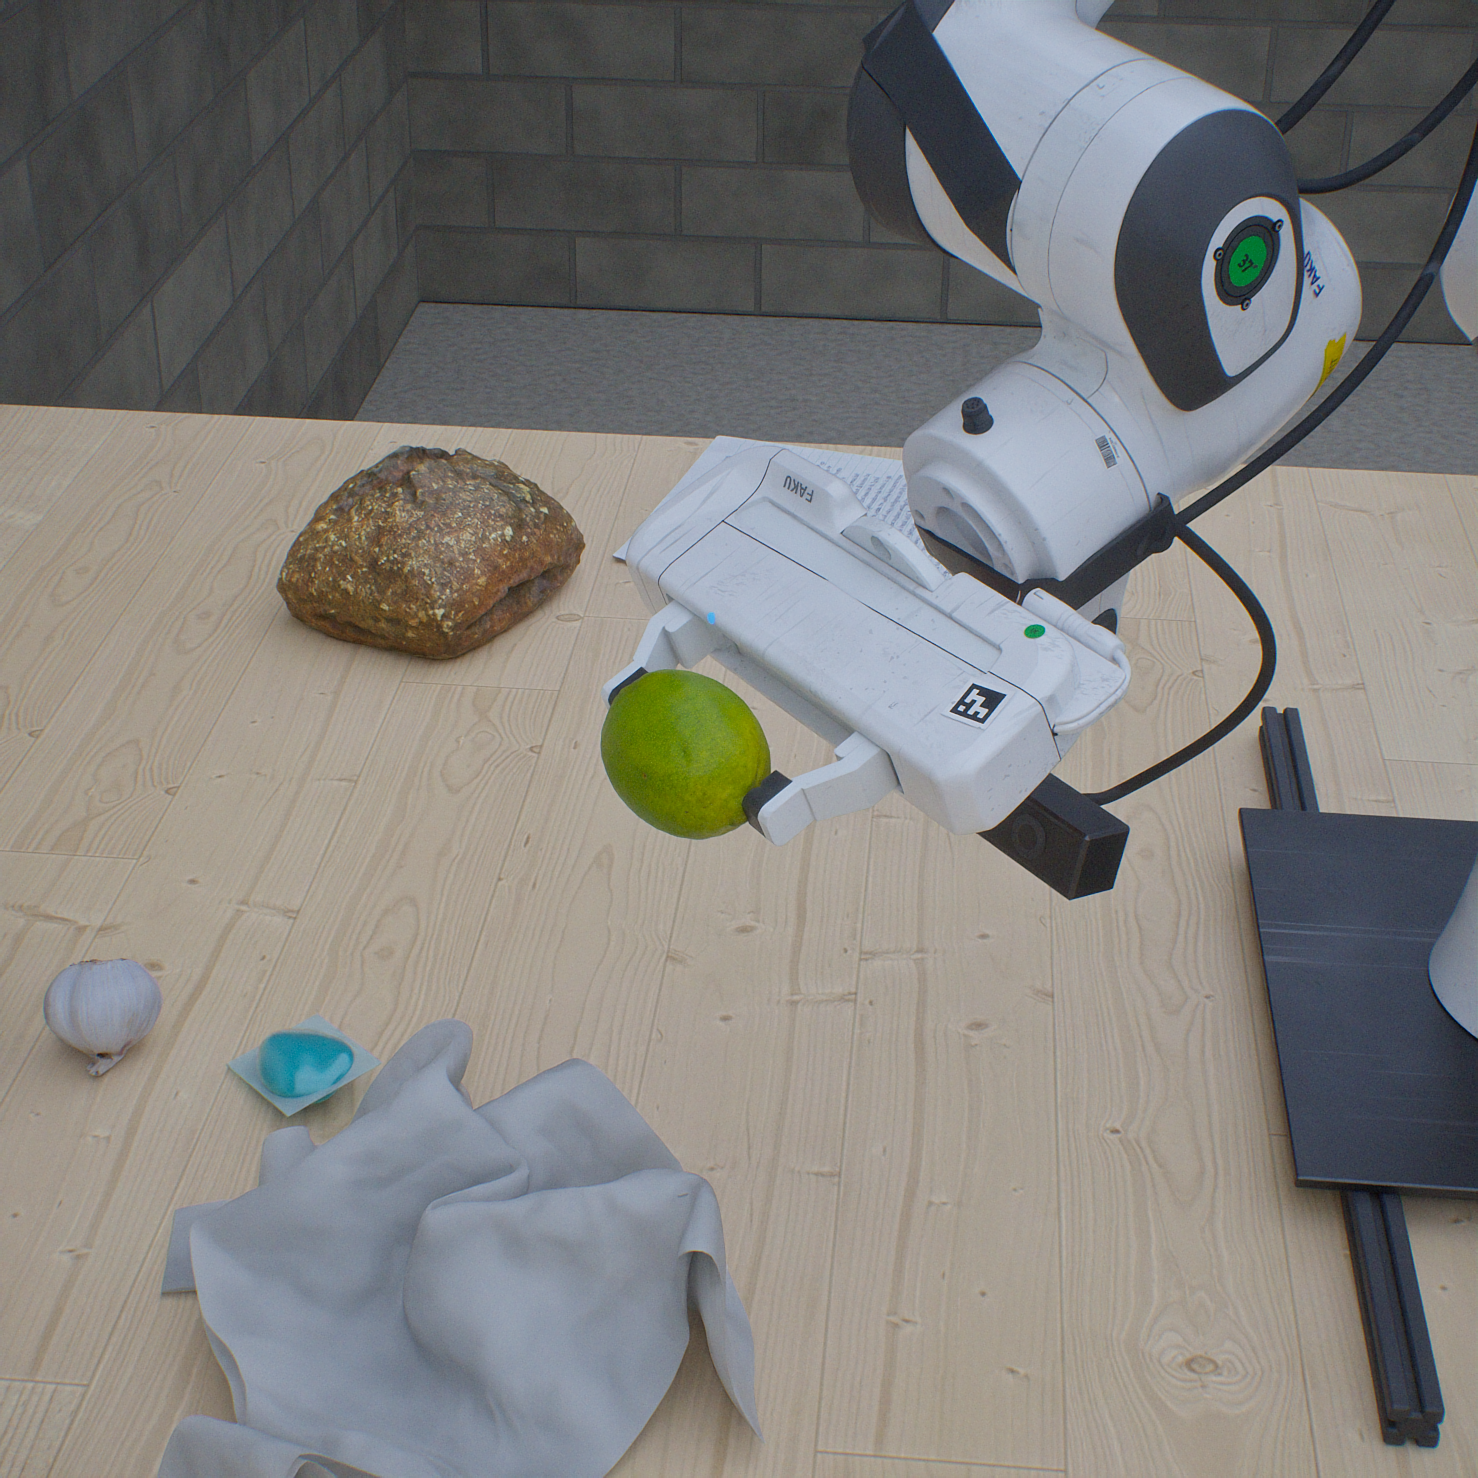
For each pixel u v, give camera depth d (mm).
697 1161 1063
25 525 1607
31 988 1166
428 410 4008
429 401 4041
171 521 1615
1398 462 3875
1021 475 890
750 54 4170
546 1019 1150
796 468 941
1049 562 901
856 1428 930
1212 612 1520
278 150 3424
